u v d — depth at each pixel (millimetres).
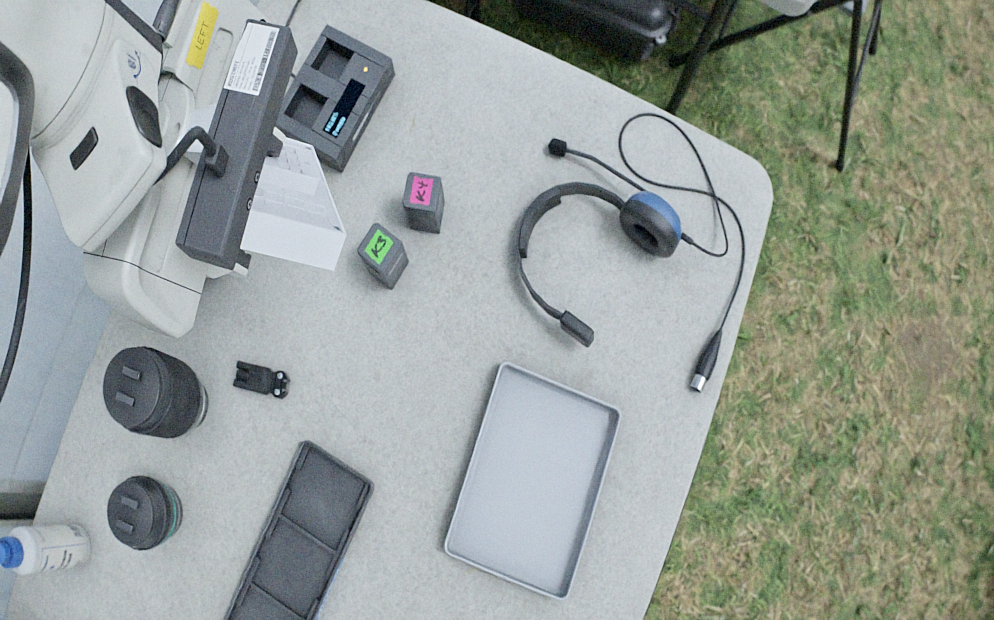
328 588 728
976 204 1631
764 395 1527
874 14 1558
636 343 806
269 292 818
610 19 1546
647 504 766
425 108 869
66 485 763
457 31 893
